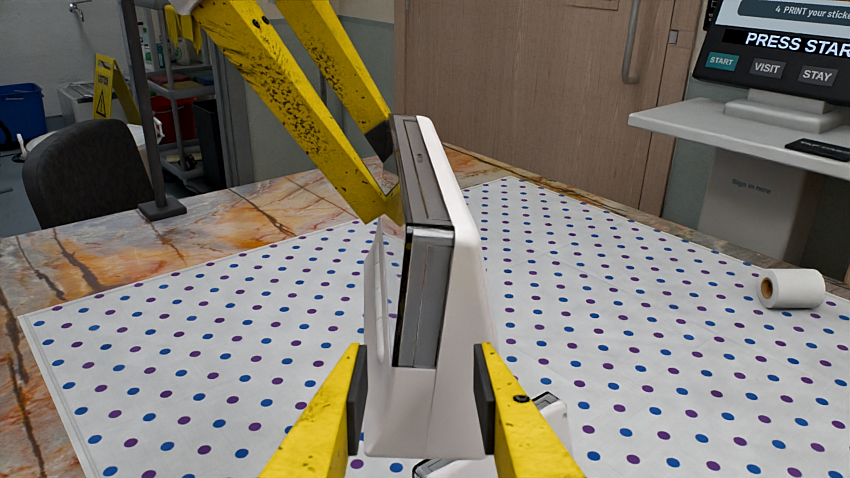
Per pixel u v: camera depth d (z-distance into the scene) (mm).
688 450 563
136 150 1702
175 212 1022
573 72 1823
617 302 796
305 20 288
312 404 132
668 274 866
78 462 540
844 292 829
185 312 759
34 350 684
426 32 2267
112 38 4406
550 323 750
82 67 4350
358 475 531
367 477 529
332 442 118
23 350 685
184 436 569
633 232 992
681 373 665
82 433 570
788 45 1168
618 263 894
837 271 1410
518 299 799
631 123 1224
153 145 984
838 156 971
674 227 1014
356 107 297
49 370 653
